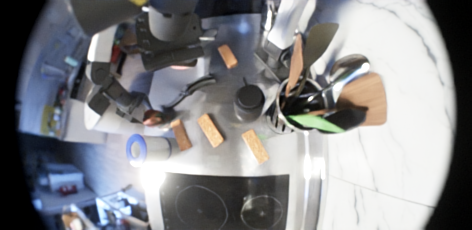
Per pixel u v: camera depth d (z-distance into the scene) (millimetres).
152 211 376
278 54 335
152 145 333
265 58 471
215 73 485
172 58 160
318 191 285
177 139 423
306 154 385
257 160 386
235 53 500
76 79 815
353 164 189
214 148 421
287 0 192
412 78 59
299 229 319
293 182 370
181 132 428
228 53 486
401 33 56
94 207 1136
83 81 939
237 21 550
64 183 734
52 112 544
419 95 51
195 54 183
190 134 439
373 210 101
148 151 311
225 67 488
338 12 179
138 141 305
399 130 88
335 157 259
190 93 468
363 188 145
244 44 508
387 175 97
